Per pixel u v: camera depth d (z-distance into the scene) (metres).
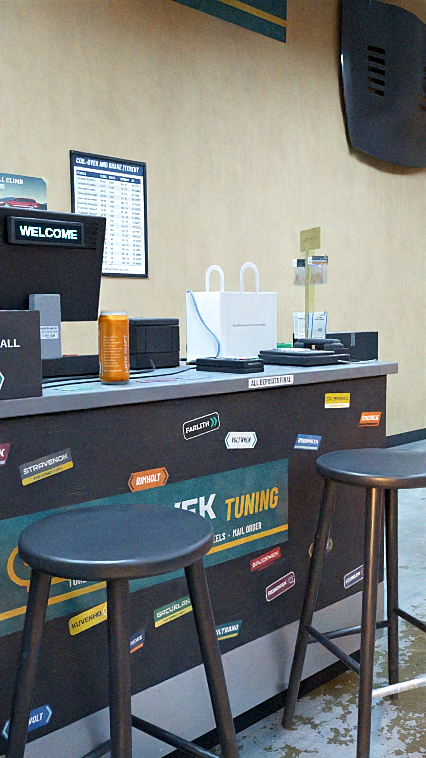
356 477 1.578
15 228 1.558
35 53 3.399
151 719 1.566
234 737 1.240
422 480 1.557
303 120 4.732
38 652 1.181
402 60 5.201
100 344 1.504
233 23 4.247
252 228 4.474
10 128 3.339
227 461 1.673
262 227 4.535
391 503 1.836
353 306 5.245
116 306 3.813
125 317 1.507
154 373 1.785
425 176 5.787
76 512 1.287
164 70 3.925
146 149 3.878
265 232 4.557
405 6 5.438
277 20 4.493
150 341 1.916
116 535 1.160
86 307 1.769
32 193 3.436
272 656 1.832
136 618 1.519
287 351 2.019
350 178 5.118
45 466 1.344
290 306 4.769
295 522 1.858
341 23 4.868
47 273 1.670
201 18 4.079
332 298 5.070
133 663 1.521
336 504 1.974
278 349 2.069
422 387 5.973
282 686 1.867
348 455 1.783
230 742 1.234
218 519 1.665
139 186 3.858
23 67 3.362
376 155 5.174
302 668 1.841
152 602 1.546
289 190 4.685
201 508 1.626
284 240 4.684
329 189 4.965
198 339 2.092
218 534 1.669
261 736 1.828
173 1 3.935
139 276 3.886
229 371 1.773
